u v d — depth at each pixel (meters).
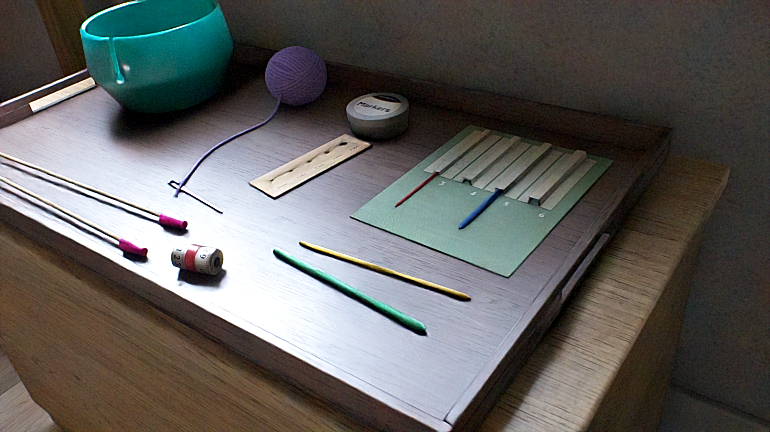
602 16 0.626
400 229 0.531
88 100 0.819
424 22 0.750
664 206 0.536
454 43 0.740
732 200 0.641
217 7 0.753
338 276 0.492
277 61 0.715
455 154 0.614
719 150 0.624
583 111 0.622
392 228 0.533
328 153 0.644
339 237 0.532
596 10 0.626
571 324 0.437
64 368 0.747
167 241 0.550
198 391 0.525
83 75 0.836
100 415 0.758
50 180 0.656
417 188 0.574
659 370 0.638
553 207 0.537
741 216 0.644
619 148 0.609
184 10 0.822
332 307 0.464
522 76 0.710
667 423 0.817
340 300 0.469
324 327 0.448
